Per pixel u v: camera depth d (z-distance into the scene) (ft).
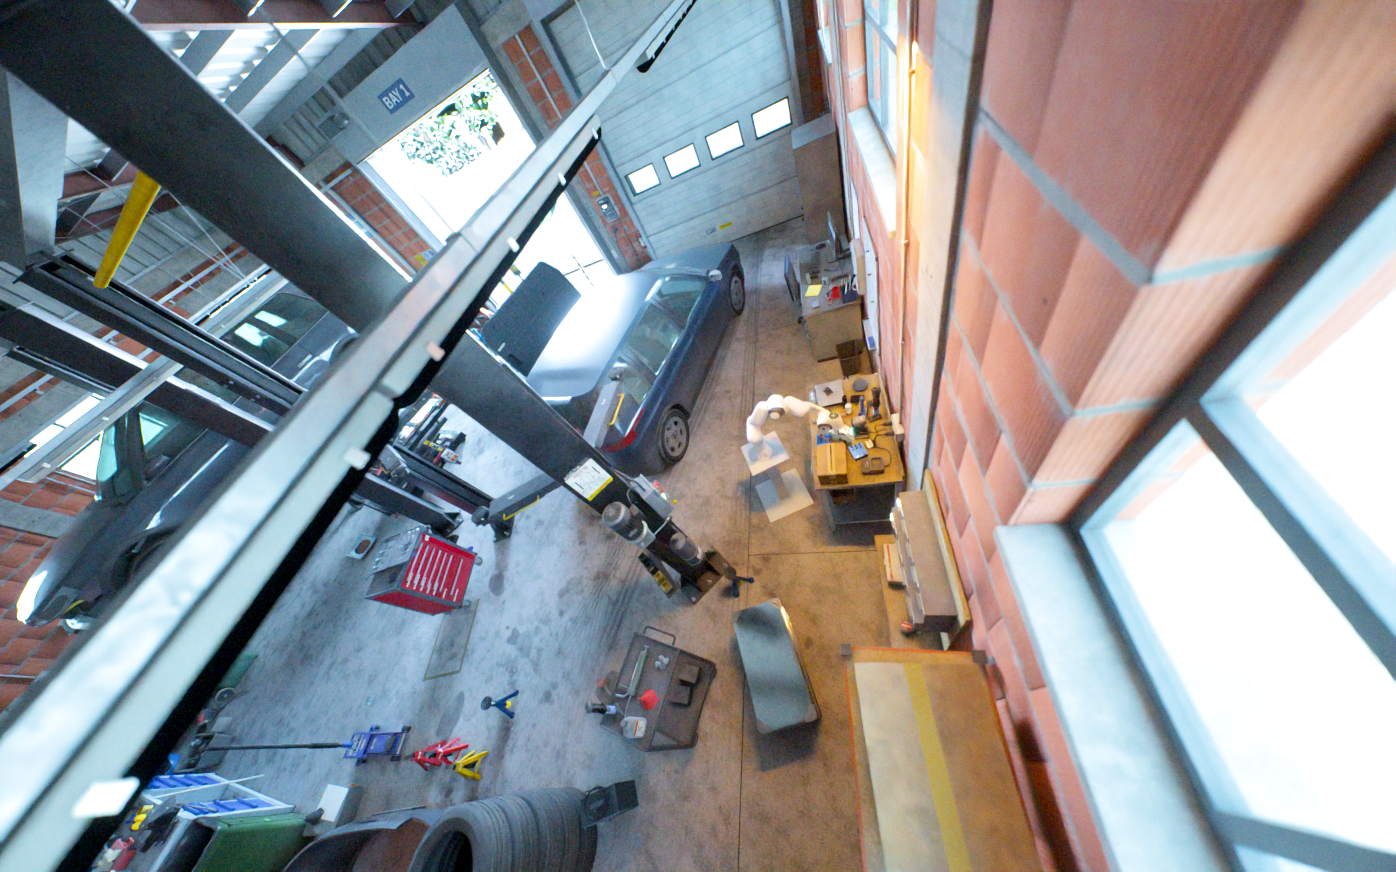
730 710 9.790
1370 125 1.059
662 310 14.141
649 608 12.261
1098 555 2.751
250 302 11.960
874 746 3.560
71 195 16.453
